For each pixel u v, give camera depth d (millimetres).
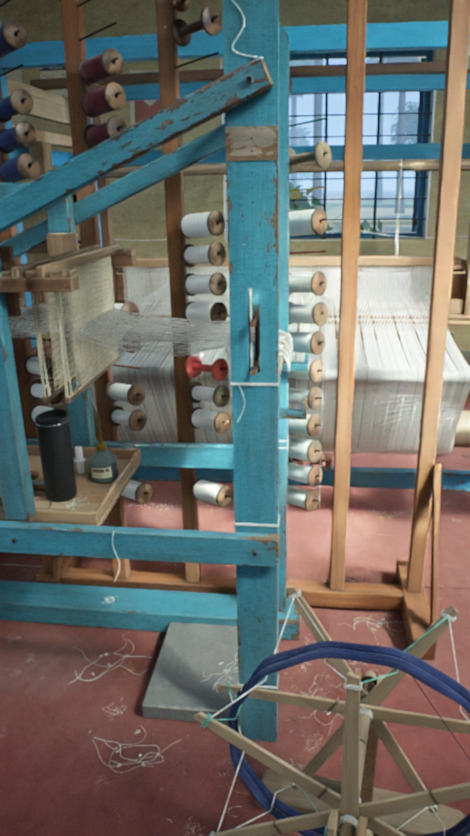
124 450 1761
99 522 1437
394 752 1205
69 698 1672
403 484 2460
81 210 1603
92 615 1935
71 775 1442
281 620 1860
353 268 1652
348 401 1776
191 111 1048
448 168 1542
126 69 3610
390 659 980
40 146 2510
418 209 3838
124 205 3876
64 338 1443
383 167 2403
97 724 1587
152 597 1977
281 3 3400
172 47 1524
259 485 1294
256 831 1046
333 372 1918
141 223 3901
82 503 1523
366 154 2936
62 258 1396
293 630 1863
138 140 1074
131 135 1073
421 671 974
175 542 1336
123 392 1772
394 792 1340
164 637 1902
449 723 1128
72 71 1569
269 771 1415
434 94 3485
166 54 1531
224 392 1744
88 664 1796
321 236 3995
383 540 2399
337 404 1784
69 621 1954
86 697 1675
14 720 1600
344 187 1587
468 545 2348
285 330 1604
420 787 1216
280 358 1360
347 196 1594
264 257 1138
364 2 1441
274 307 1167
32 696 1680
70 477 1520
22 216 1143
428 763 1452
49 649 1857
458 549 2325
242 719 1512
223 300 2649
